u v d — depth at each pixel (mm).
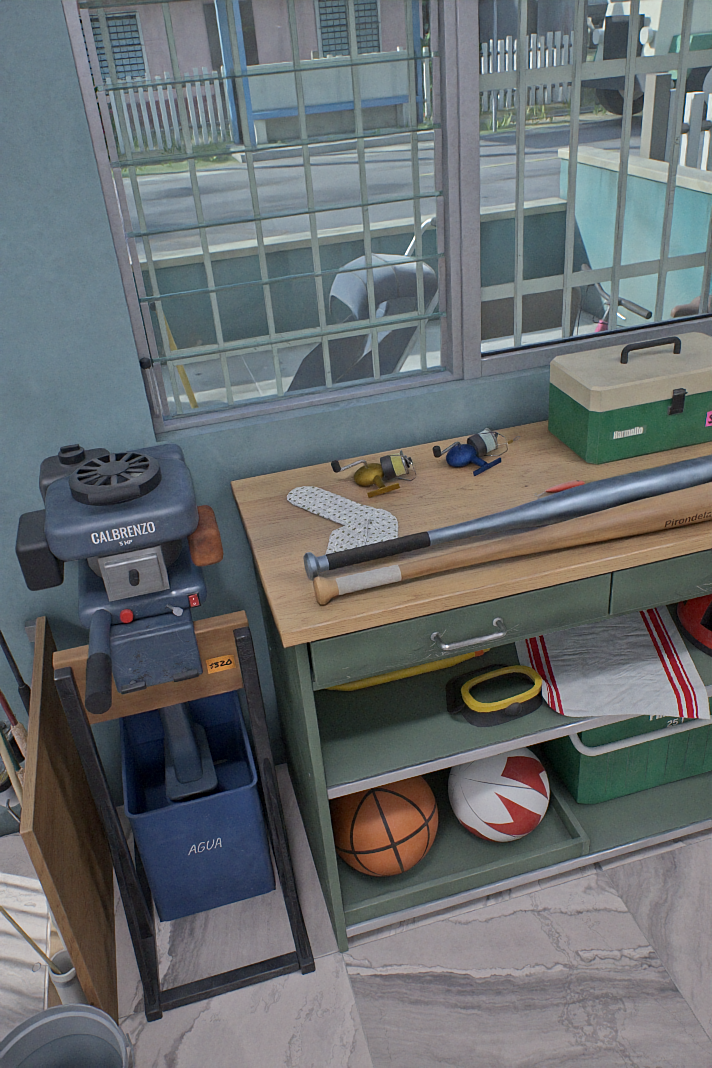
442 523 1591
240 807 1786
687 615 1838
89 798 1907
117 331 1639
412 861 1779
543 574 1428
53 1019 1497
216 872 1858
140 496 1415
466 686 1697
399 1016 1674
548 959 1750
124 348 1657
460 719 1690
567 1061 1579
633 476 1556
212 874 1857
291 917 1844
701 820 1928
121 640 1462
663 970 1711
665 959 1730
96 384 1675
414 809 1765
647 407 1704
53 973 1569
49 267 1554
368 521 1558
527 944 1781
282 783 2212
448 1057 1601
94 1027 1503
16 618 1866
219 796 1751
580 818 1957
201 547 1461
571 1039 1612
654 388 1687
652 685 1728
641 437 1735
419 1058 1604
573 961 1742
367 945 1807
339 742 1663
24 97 1423
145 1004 1704
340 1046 1634
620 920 1811
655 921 1802
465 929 1821
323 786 1554
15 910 1949
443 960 1766
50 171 1483
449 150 1689
